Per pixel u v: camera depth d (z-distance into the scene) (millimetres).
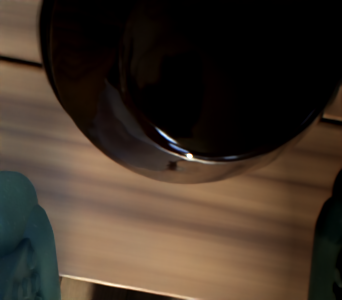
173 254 292
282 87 164
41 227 101
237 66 163
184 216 286
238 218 286
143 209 285
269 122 167
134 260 294
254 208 284
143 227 288
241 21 159
